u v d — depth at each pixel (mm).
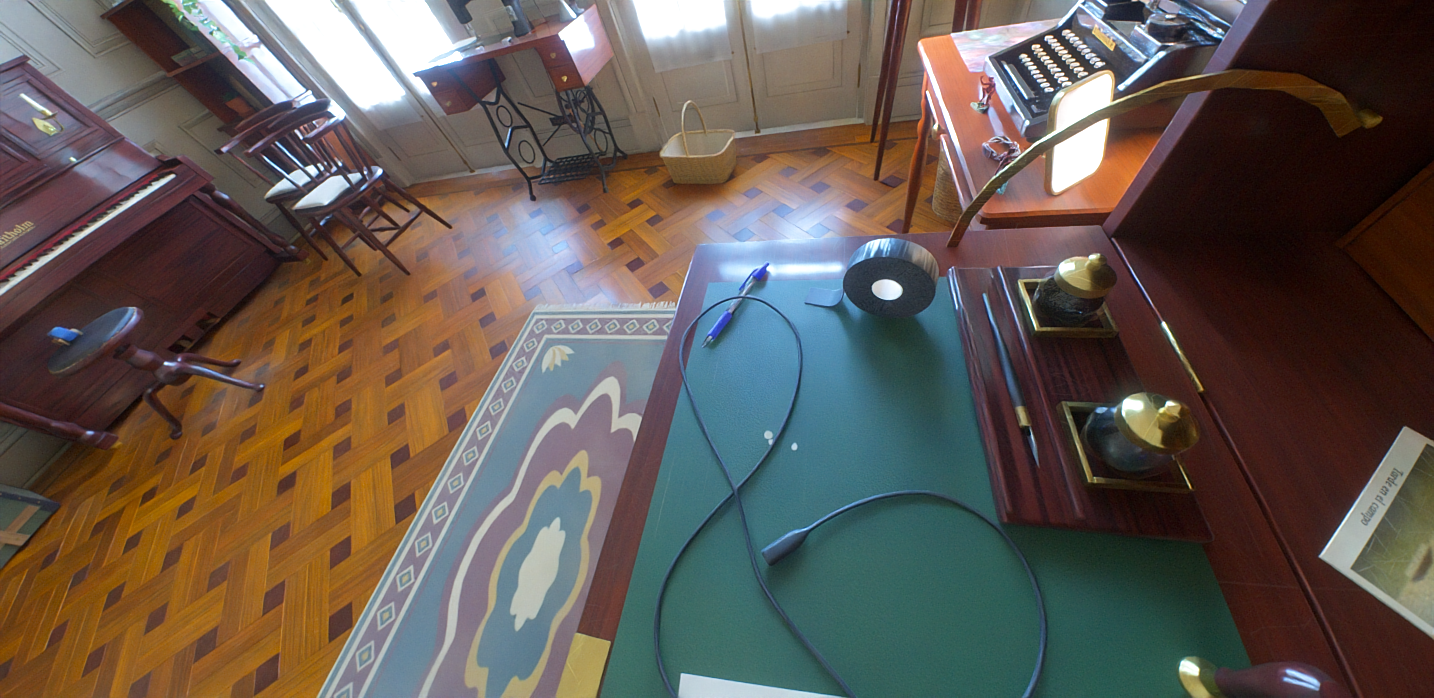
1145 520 241
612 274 1750
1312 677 151
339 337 1927
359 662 992
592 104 2124
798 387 373
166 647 1129
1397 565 211
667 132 2364
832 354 387
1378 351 281
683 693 254
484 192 2572
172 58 2104
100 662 1141
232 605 1171
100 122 1795
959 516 282
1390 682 186
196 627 1150
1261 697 165
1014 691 222
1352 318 300
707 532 312
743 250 509
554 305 1705
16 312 1469
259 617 1129
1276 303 321
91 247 1655
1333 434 258
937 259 432
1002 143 651
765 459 335
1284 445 262
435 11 1997
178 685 1052
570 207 2196
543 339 1582
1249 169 322
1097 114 306
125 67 2053
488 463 1282
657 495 339
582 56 1702
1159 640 220
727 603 280
